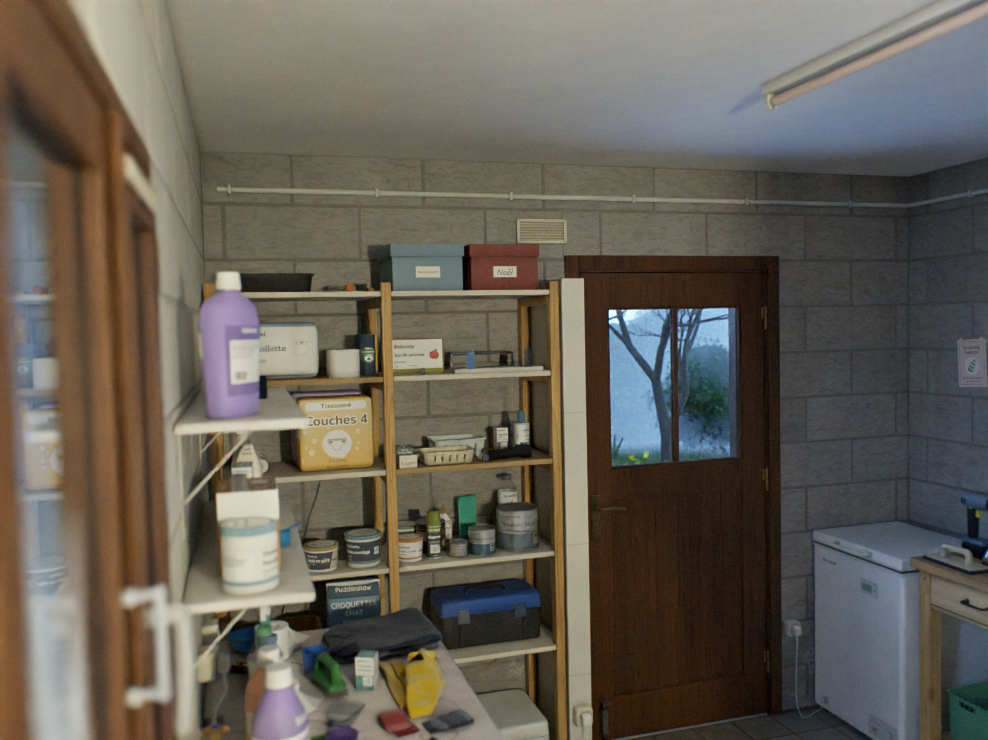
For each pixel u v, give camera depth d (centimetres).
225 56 206.3
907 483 410.1
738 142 318.0
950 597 318.4
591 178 356.8
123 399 74.1
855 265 396.4
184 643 81.2
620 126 288.1
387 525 299.4
